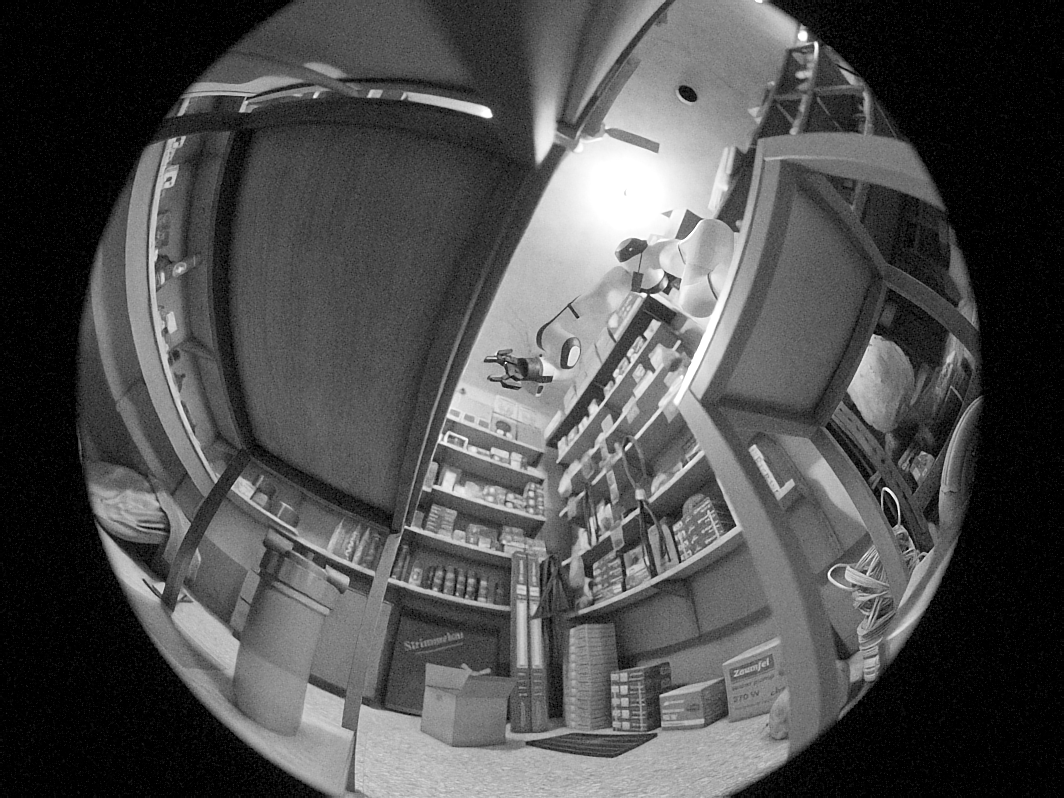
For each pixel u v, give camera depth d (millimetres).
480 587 1508
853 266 199
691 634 890
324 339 333
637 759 227
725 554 989
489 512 2129
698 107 1615
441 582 1433
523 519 2174
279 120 121
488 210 220
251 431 458
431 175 228
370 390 380
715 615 849
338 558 1189
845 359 280
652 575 1134
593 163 2215
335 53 73
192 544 201
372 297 303
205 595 488
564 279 2943
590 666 968
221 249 215
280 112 114
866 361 340
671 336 1983
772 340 289
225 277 253
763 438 1090
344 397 389
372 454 459
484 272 257
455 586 1454
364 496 545
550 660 1171
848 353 273
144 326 259
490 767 247
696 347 1844
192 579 368
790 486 662
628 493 1977
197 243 482
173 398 507
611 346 2502
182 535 410
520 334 3317
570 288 2997
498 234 232
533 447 2782
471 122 170
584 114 205
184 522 484
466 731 467
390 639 1129
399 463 468
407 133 196
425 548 1768
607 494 2080
